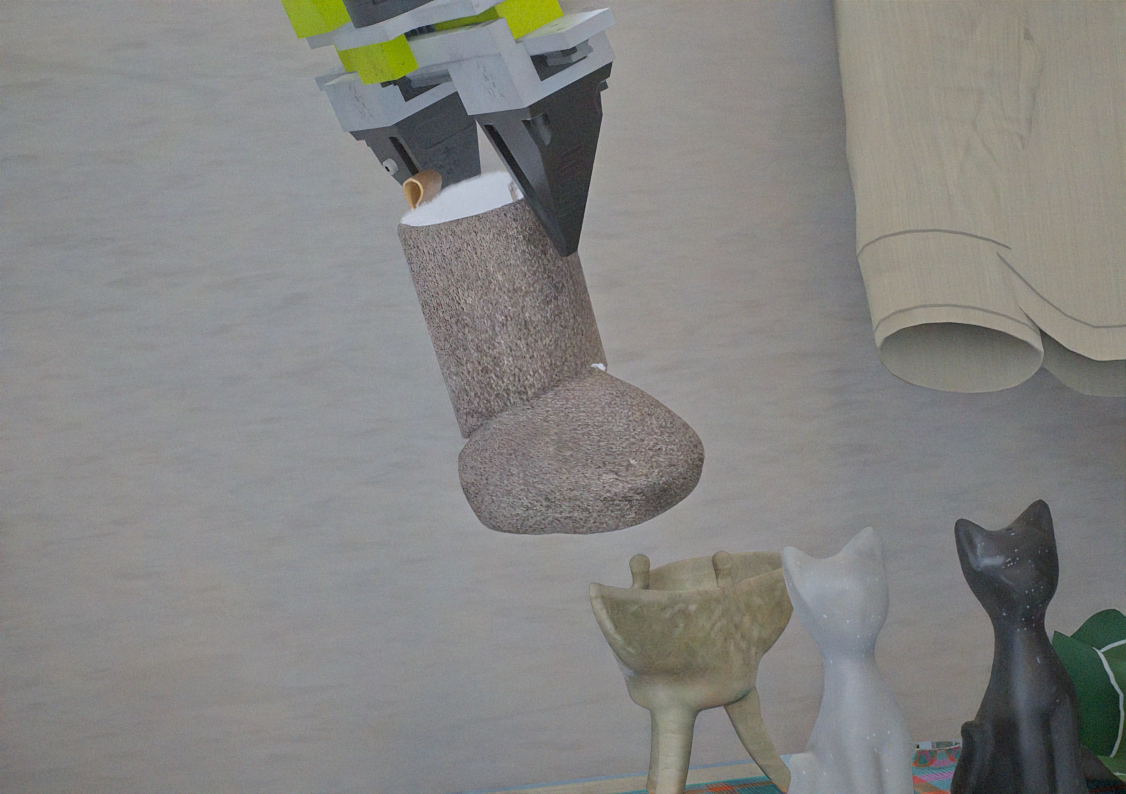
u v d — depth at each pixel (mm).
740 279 1231
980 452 1249
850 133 1118
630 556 1224
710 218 1229
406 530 1209
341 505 1205
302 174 1202
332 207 1204
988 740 959
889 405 1242
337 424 1205
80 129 1187
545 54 912
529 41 905
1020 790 950
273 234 1200
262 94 1199
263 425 1200
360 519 1206
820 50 1236
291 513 1202
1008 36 1128
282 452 1201
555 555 1219
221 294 1197
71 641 1187
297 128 1201
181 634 1195
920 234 1114
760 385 1233
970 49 1122
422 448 1210
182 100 1193
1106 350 1131
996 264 1122
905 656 1244
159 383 1193
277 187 1200
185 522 1195
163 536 1193
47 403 1185
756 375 1233
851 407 1239
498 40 903
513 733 1217
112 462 1190
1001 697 954
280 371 1201
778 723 1235
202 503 1196
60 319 1186
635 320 1224
